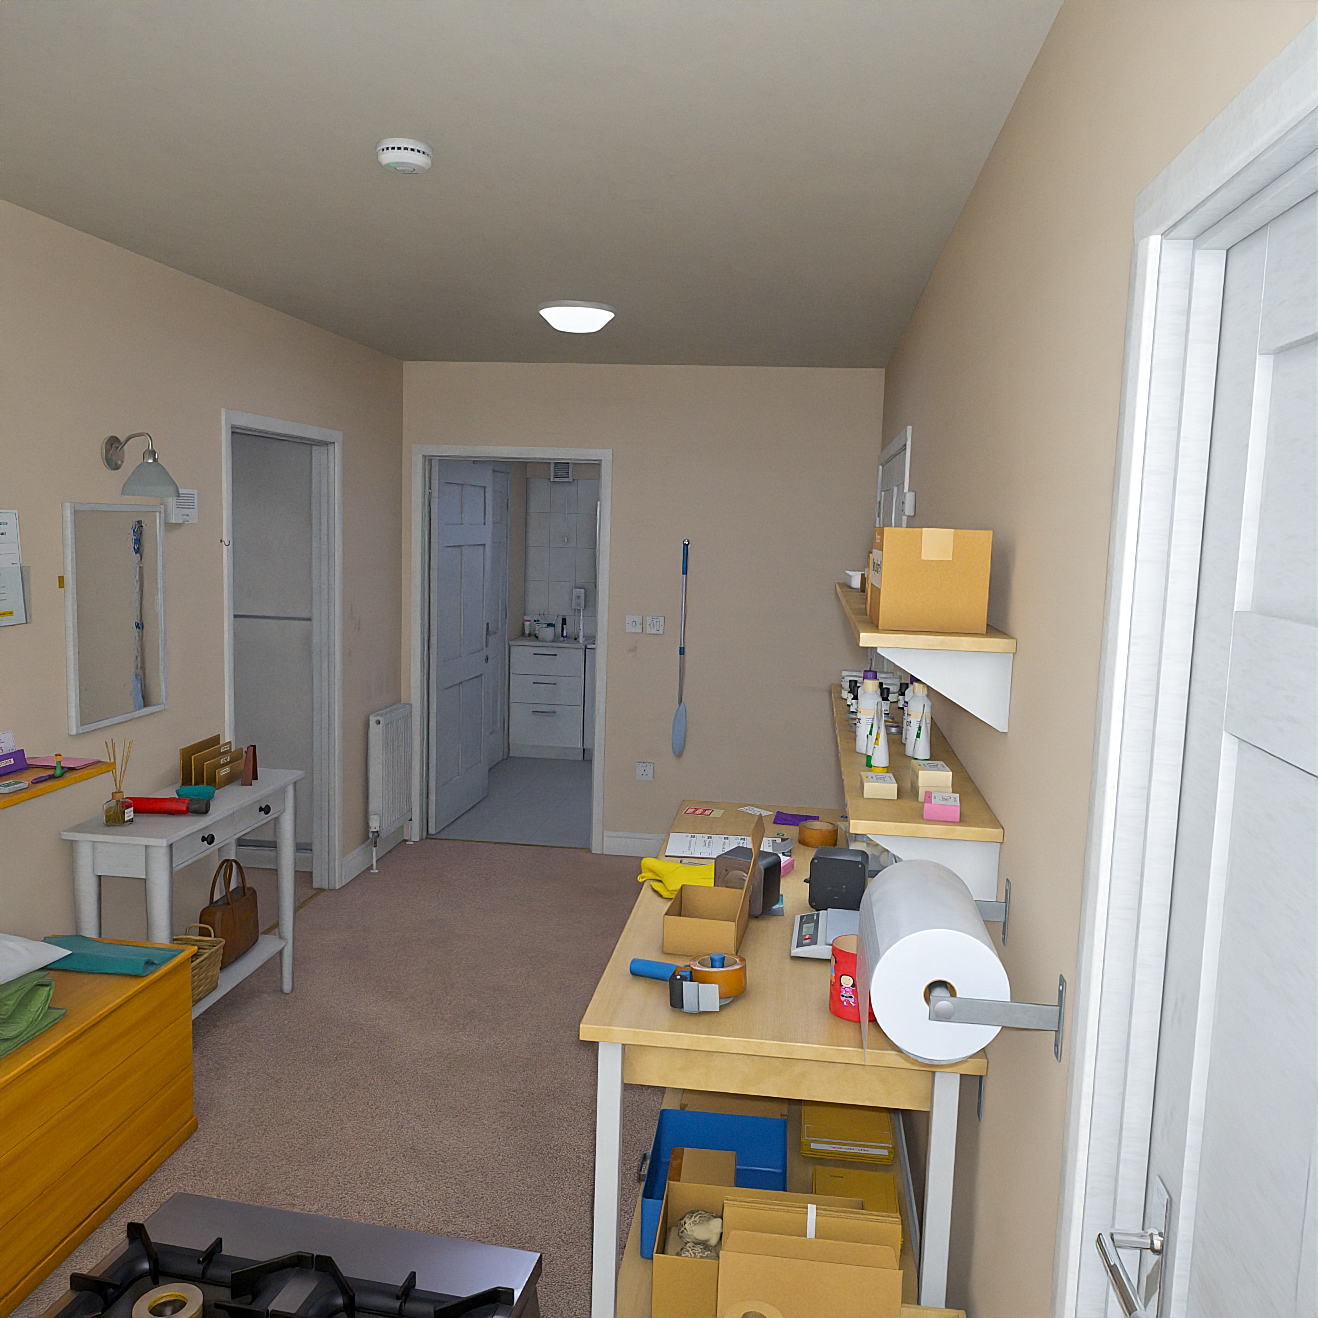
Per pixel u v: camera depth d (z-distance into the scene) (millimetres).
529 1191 2948
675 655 5785
